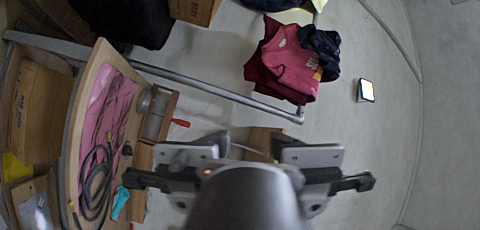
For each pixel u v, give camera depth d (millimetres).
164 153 101
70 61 595
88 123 255
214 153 100
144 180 96
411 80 1945
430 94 1920
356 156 1268
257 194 54
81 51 220
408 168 1855
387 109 1499
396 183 1665
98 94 273
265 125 983
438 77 1719
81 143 236
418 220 1475
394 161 1592
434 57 1787
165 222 780
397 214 1825
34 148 243
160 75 537
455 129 1262
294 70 657
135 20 366
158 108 797
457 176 1007
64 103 417
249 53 960
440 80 1671
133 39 513
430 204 1379
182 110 837
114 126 399
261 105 649
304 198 77
